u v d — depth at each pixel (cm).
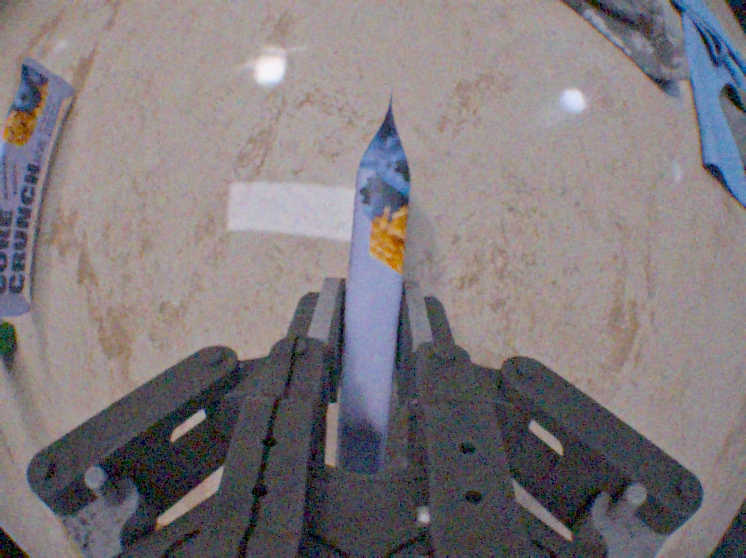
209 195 14.9
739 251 14.9
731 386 15.3
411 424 8.3
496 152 14.8
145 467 5.1
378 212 9.6
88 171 14.9
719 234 14.9
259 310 15.1
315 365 7.3
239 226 15.0
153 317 15.2
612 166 14.8
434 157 14.9
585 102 14.7
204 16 14.5
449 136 14.8
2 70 14.2
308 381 6.8
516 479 7.0
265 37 14.6
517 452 7.4
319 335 8.5
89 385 15.3
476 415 5.5
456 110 14.8
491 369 8.1
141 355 15.2
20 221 12.7
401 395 9.2
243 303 15.1
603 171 14.8
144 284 15.1
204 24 14.5
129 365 15.3
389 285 9.7
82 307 15.2
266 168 14.9
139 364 15.3
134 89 14.7
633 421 15.4
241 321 15.1
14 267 12.7
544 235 15.0
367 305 9.7
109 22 14.4
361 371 9.8
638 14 12.4
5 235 11.5
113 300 15.1
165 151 14.8
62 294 15.1
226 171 14.9
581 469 5.3
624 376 15.2
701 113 13.7
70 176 14.9
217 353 7.2
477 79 14.7
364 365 9.8
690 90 14.5
